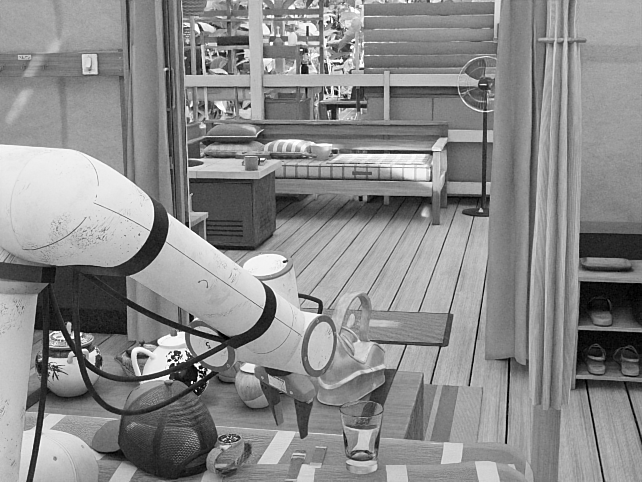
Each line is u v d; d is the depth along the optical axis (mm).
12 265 952
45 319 1061
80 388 2313
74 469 1515
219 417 2205
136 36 3771
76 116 4141
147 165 3861
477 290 5016
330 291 5031
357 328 4366
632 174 3731
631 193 3748
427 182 6706
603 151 3737
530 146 3519
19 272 953
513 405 3453
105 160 4161
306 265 5606
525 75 3517
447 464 1686
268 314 1129
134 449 1655
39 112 4159
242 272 1095
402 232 6512
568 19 1562
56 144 4174
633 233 3774
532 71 3510
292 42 7571
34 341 4247
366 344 2381
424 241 6220
